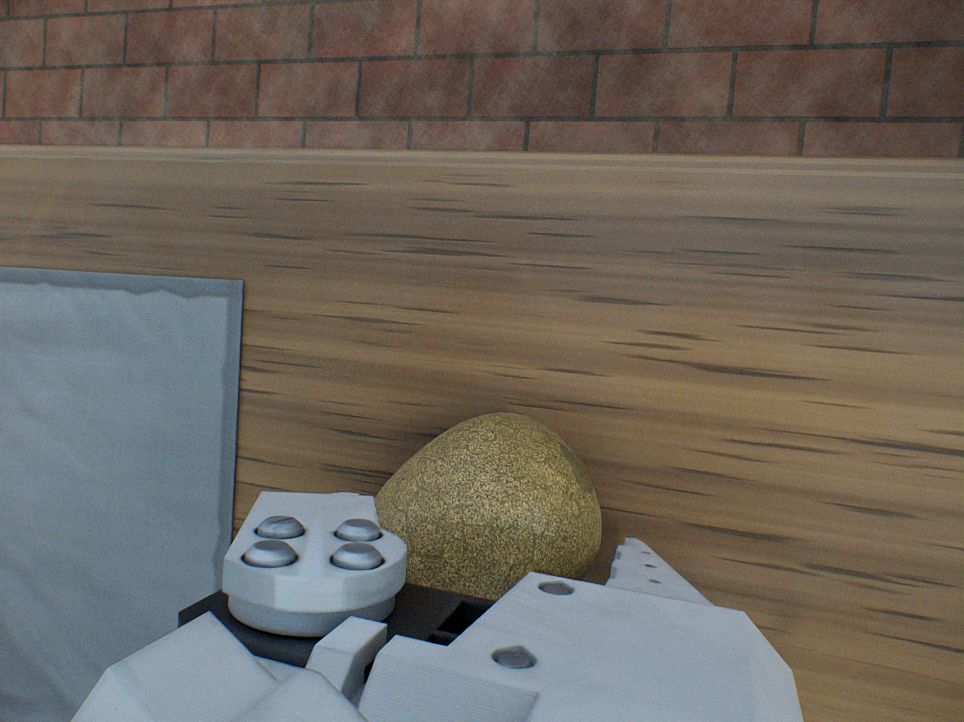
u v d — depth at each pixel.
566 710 0.064
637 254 0.159
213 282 0.192
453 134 1.211
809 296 0.149
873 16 1.016
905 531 0.145
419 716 0.067
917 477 0.144
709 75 1.085
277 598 0.080
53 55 1.465
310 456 0.186
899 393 0.145
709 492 0.156
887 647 0.147
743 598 0.155
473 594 0.124
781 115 1.056
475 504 0.124
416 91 1.228
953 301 0.141
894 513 0.145
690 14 1.090
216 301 0.192
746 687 0.070
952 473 0.142
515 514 0.124
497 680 0.068
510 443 0.132
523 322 0.168
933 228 0.142
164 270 0.198
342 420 0.183
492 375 0.170
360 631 0.078
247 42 1.326
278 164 0.186
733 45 1.073
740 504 0.154
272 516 0.096
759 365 0.152
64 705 0.213
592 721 0.063
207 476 0.195
